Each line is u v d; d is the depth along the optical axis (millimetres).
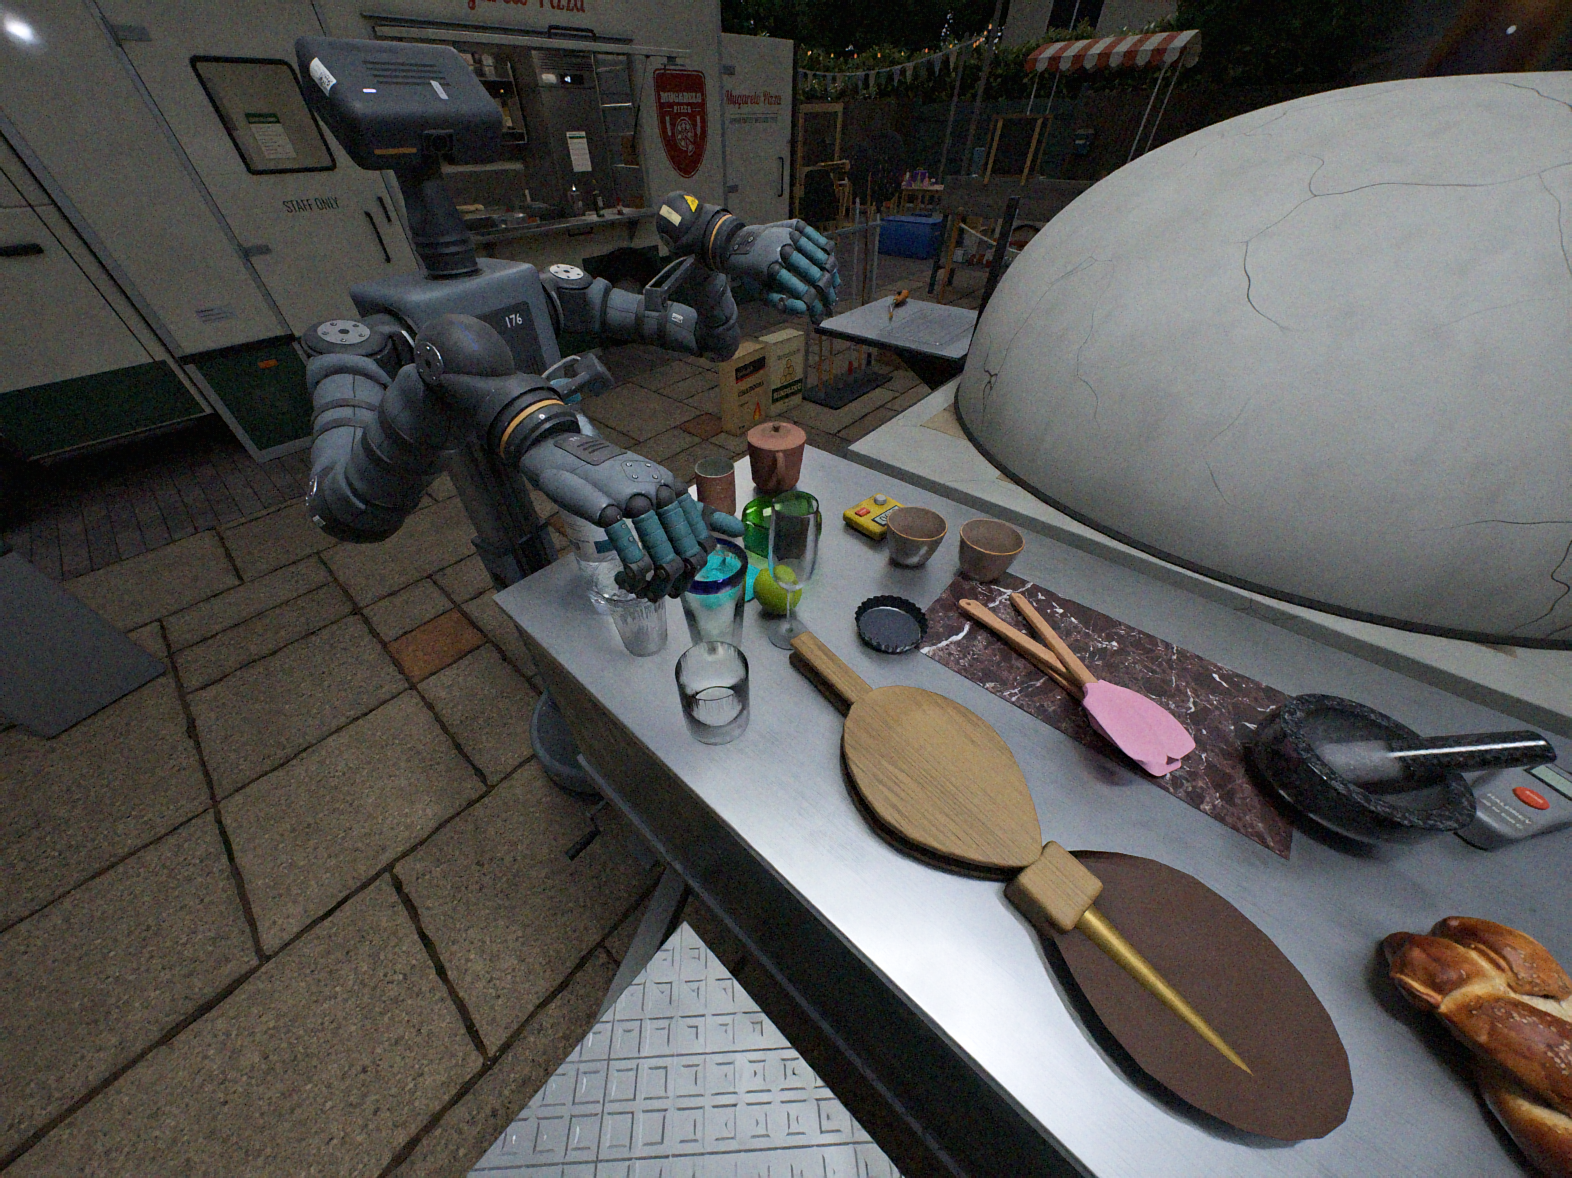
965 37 7902
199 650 2014
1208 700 603
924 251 7251
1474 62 940
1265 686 617
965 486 968
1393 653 660
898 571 786
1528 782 491
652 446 3226
